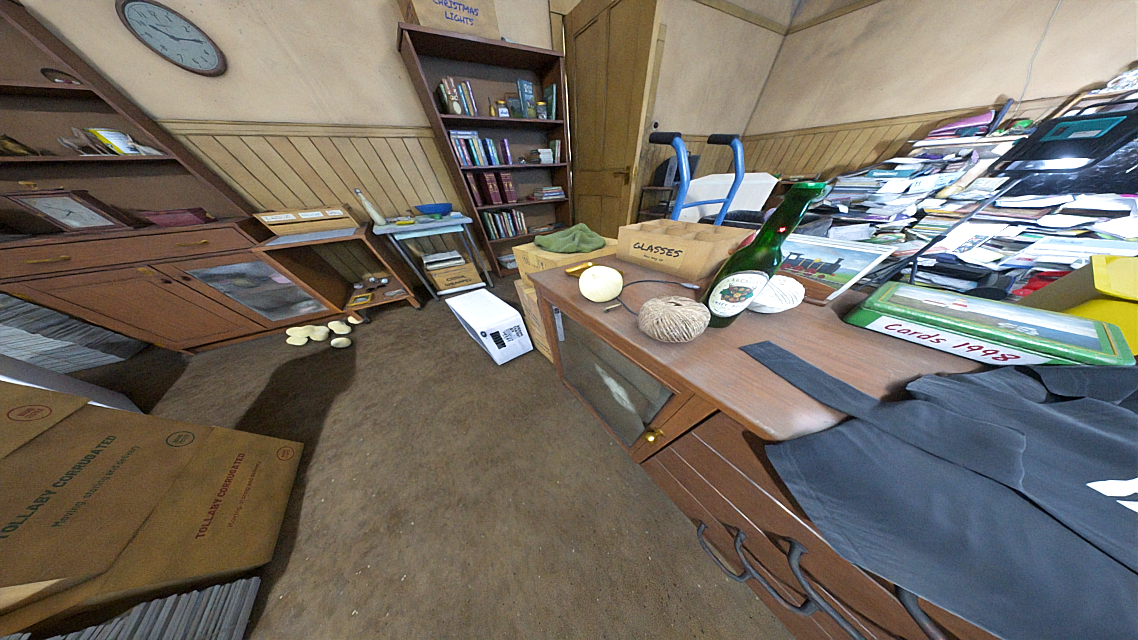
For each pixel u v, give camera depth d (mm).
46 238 933
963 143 1653
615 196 1852
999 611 126
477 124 1528
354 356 1322
